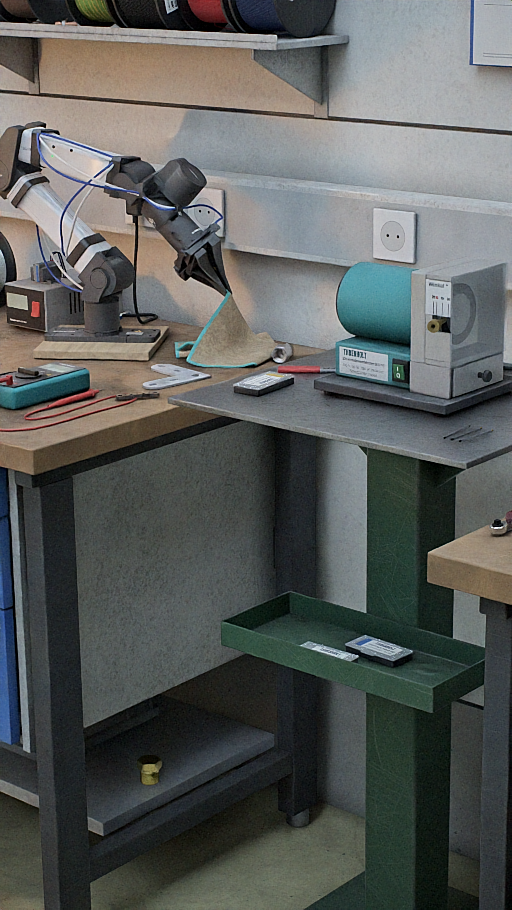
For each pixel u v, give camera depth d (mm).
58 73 3580
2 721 2953
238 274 3391
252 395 2771
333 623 2920
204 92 3345
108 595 3033
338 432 2577
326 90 3159
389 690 2652
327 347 3291
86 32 3240
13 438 2750
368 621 2870
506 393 2760
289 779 3424
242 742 3390
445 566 2237
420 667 2760
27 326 3425
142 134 3470
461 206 2971
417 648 2817
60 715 2909
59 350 3213
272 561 3349
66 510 2838
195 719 3488
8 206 3681
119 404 2915
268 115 3261
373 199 3083
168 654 3175
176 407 2912
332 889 3245
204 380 3066
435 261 3028
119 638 3072
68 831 2972
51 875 2985
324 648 2796
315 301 3285
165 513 3104
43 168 3590
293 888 3250
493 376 2724
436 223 3010
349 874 3294
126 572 3056
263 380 2805
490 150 2974
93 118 3545
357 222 3116
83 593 2987
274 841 3413
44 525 2807
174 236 3150
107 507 2994
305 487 3285
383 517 2809
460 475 3162
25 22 3502
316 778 3471
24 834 3451
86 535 2968
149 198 3161
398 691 2641
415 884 2945
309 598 2941
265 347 3208
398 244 3058
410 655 2781
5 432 2782
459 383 2659
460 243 2988
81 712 2945
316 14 3073
